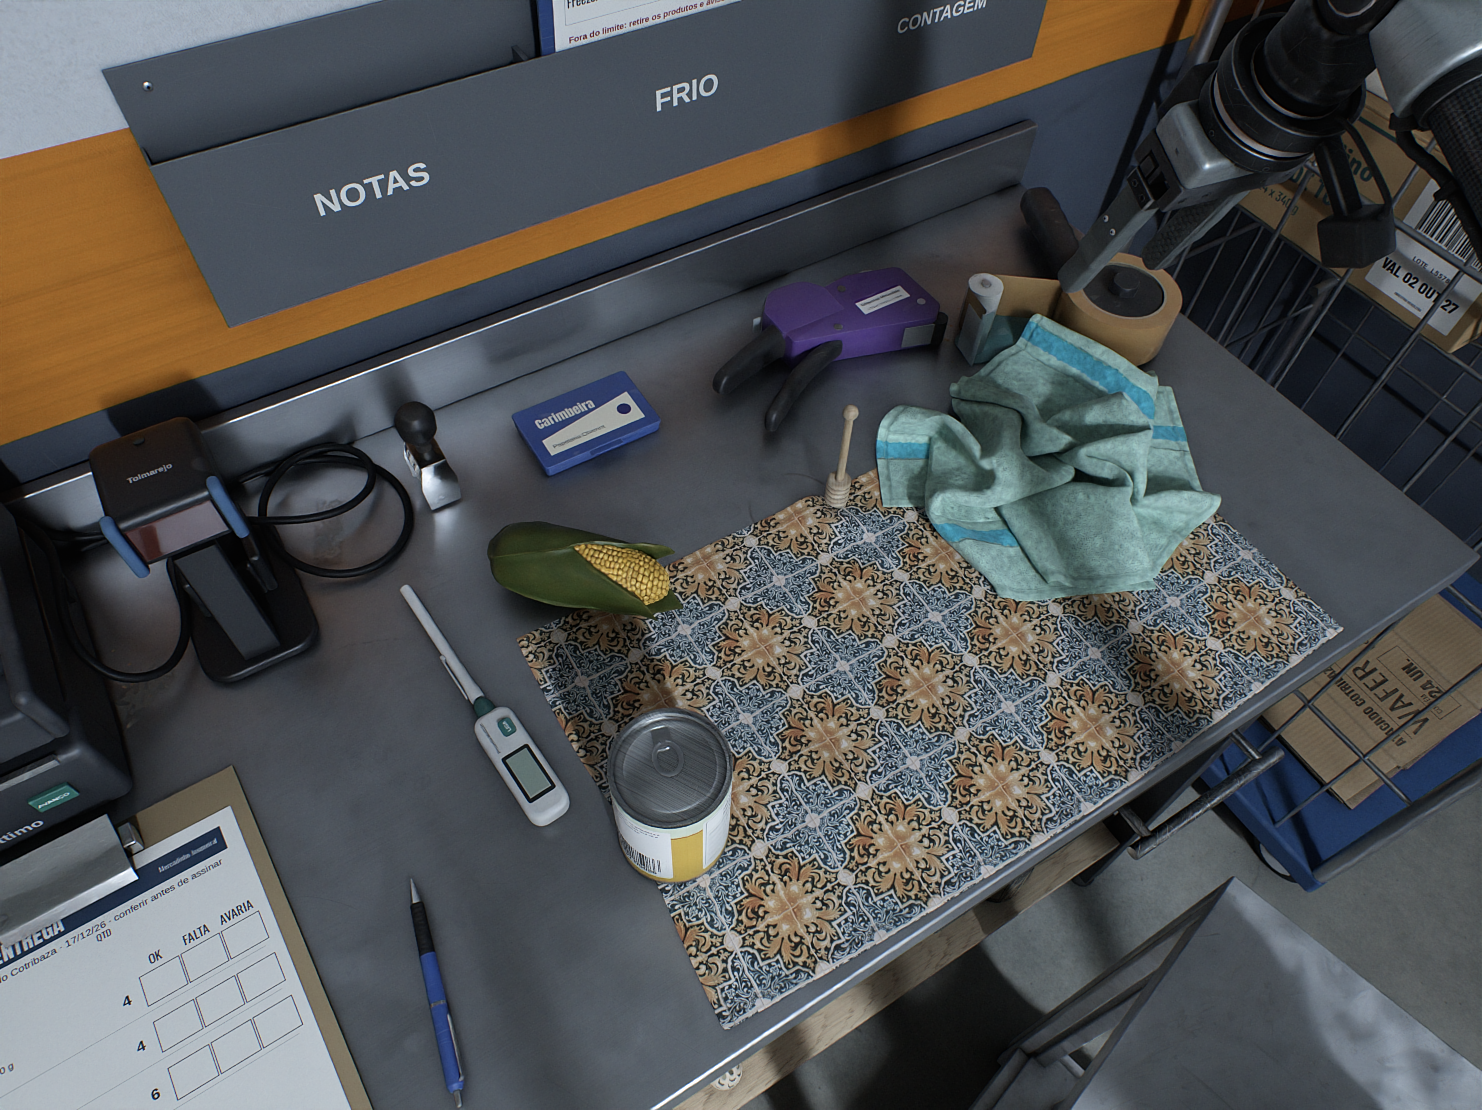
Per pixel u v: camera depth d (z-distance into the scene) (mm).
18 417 728
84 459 780
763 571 818
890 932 659
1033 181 1173
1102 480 853
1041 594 810
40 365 709
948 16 888
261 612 723
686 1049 617
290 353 810
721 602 800
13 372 702
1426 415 1691
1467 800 1687
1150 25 1084
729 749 612
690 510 853
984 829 701
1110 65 1096
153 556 636
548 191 798
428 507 847
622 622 788
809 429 910
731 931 657
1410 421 1814
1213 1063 759
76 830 657
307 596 794
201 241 680
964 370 958
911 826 700
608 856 683
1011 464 819
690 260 944
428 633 766
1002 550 828
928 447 897
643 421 891
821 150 959
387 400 872
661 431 903
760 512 854
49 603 699
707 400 926
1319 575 834
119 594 790
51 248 658
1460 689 1594
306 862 675
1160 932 961
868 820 700
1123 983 1009
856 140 974
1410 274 1016
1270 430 926
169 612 782
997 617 800
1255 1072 756
